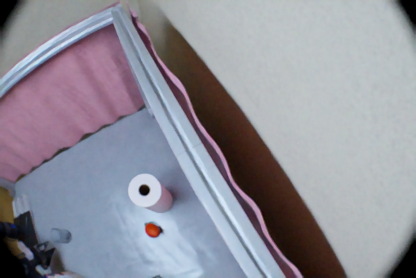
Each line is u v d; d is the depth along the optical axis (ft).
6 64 2.501
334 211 1.077
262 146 1.696
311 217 1.388
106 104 2.759
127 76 2.575
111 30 1.882
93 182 2.703
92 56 2.015
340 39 0.598
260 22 0.969
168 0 1.977
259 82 1.291
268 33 0.964
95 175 2.752
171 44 2.747
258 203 2.519
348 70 0.637
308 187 1.282
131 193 1.935
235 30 1.220
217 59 1.685
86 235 2.340
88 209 2.518
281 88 1.111
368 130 0.657
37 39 2.711
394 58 0.416
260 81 1.275
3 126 1.736
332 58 0.684
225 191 0.877
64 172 2.747
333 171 0.974
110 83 2.490
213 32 1.496
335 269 1.248
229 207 0.846
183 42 2.247
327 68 0.736
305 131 1.082
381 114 0.565
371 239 0.776
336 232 1.116
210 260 2.279
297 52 0.854
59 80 1.951
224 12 1.209
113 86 2.557
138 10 3.685
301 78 0.921
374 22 0.421
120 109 3.036
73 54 1.814
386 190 0.631
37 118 2.102
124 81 2.590
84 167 2.800
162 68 1.280
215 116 2.495
